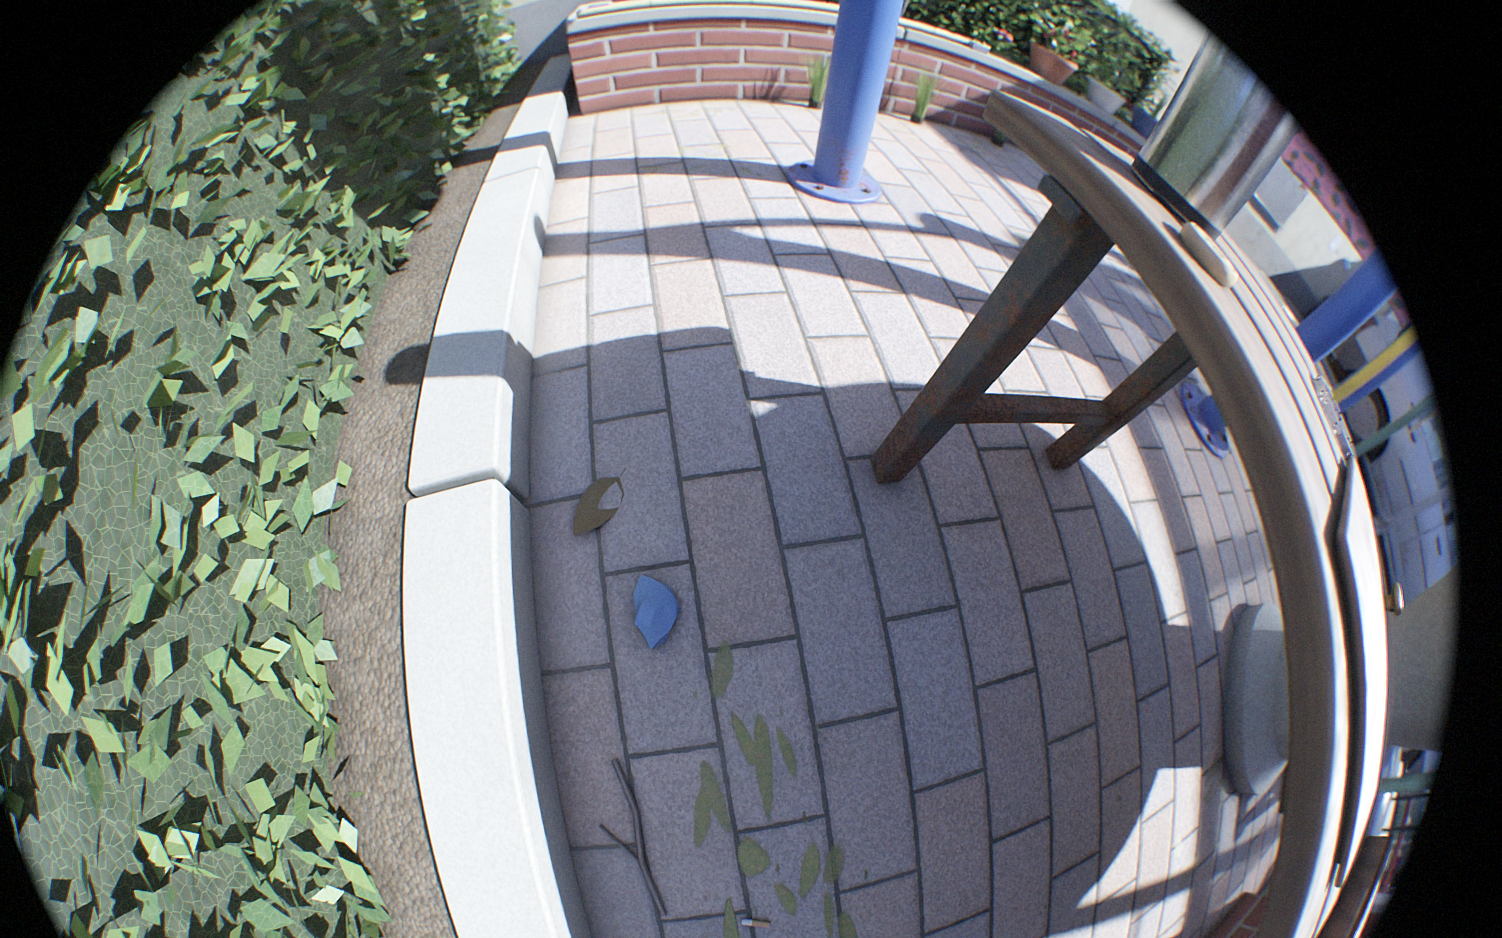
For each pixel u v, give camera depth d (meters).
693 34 0.559
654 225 0.632
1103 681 0.468
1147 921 0.373
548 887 0.345
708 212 0.641
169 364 0.140
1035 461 0.535
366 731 0.374
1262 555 0.514
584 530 0.496
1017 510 0.518
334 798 0.355
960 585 0.496
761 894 0.423
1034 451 0.539
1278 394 0.075
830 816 0.442
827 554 0.503
